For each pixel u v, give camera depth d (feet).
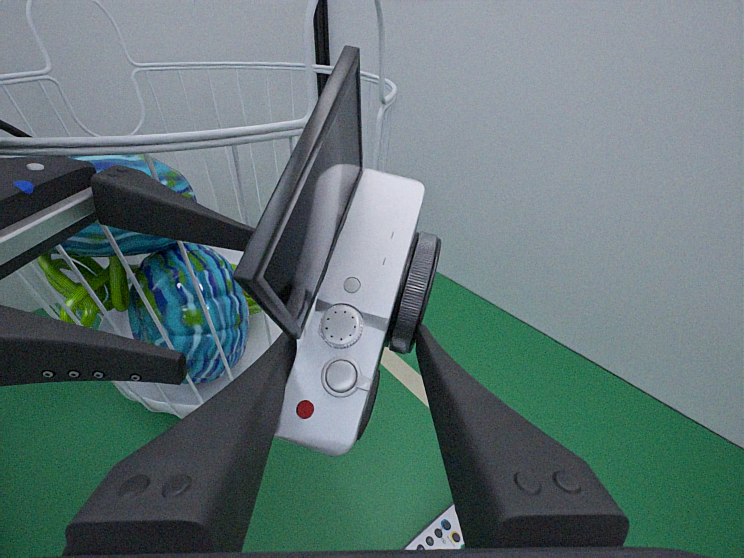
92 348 0.336
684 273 1.182
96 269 1.284
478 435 0.250
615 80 1.125
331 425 0.372
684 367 1.292
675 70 1.013
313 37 2.050
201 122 1.874
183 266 1.170
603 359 1.521
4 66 1.341
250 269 0.239
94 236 0.977
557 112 1.287
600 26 1.102
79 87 1.503
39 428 1.270
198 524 0.187
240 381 0.314
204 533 0.190
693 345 1.243
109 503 0.193
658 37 1.013
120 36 1.394
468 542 0.242
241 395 0.292
